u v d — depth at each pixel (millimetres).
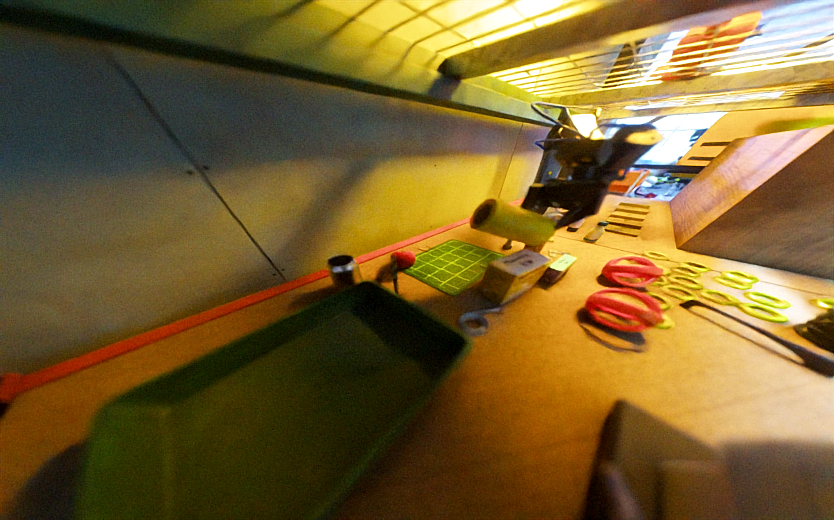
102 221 290
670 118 9537
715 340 345
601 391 272
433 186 734
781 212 498
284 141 378
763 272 534
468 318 381
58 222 267
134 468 186
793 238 507
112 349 327
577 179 362
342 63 292
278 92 337
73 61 220
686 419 244
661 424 213
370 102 440
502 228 348
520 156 1071
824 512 100
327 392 269
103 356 316
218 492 191
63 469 206
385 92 379
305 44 257
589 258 602
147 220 318
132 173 285
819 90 672
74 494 191
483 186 983
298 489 192
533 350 327
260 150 362
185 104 283
